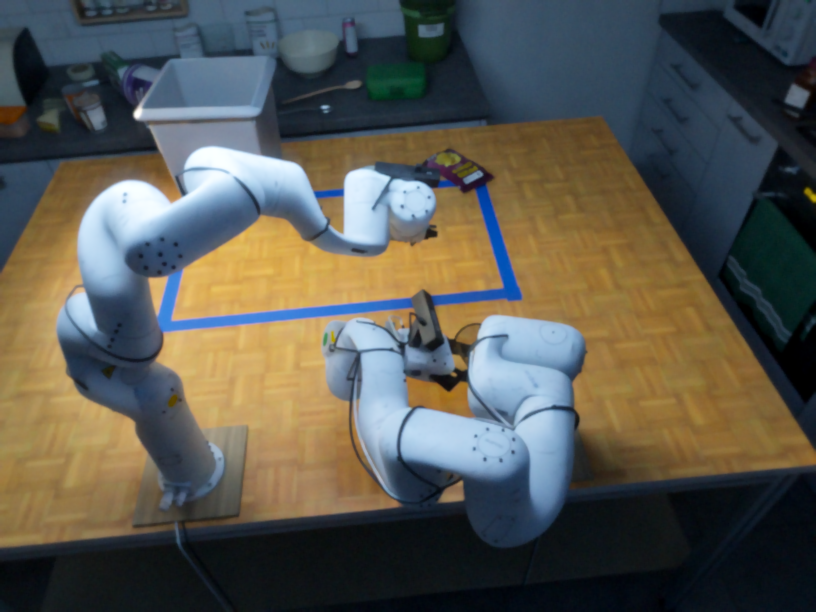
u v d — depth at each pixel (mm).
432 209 993
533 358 959
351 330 978
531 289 1487
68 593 1661
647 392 1265
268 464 1188
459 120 2124
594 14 2502
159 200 808
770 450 1161
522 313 1434
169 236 755
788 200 1897
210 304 1501
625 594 1818
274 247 1640
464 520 1754
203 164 801
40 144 2005
